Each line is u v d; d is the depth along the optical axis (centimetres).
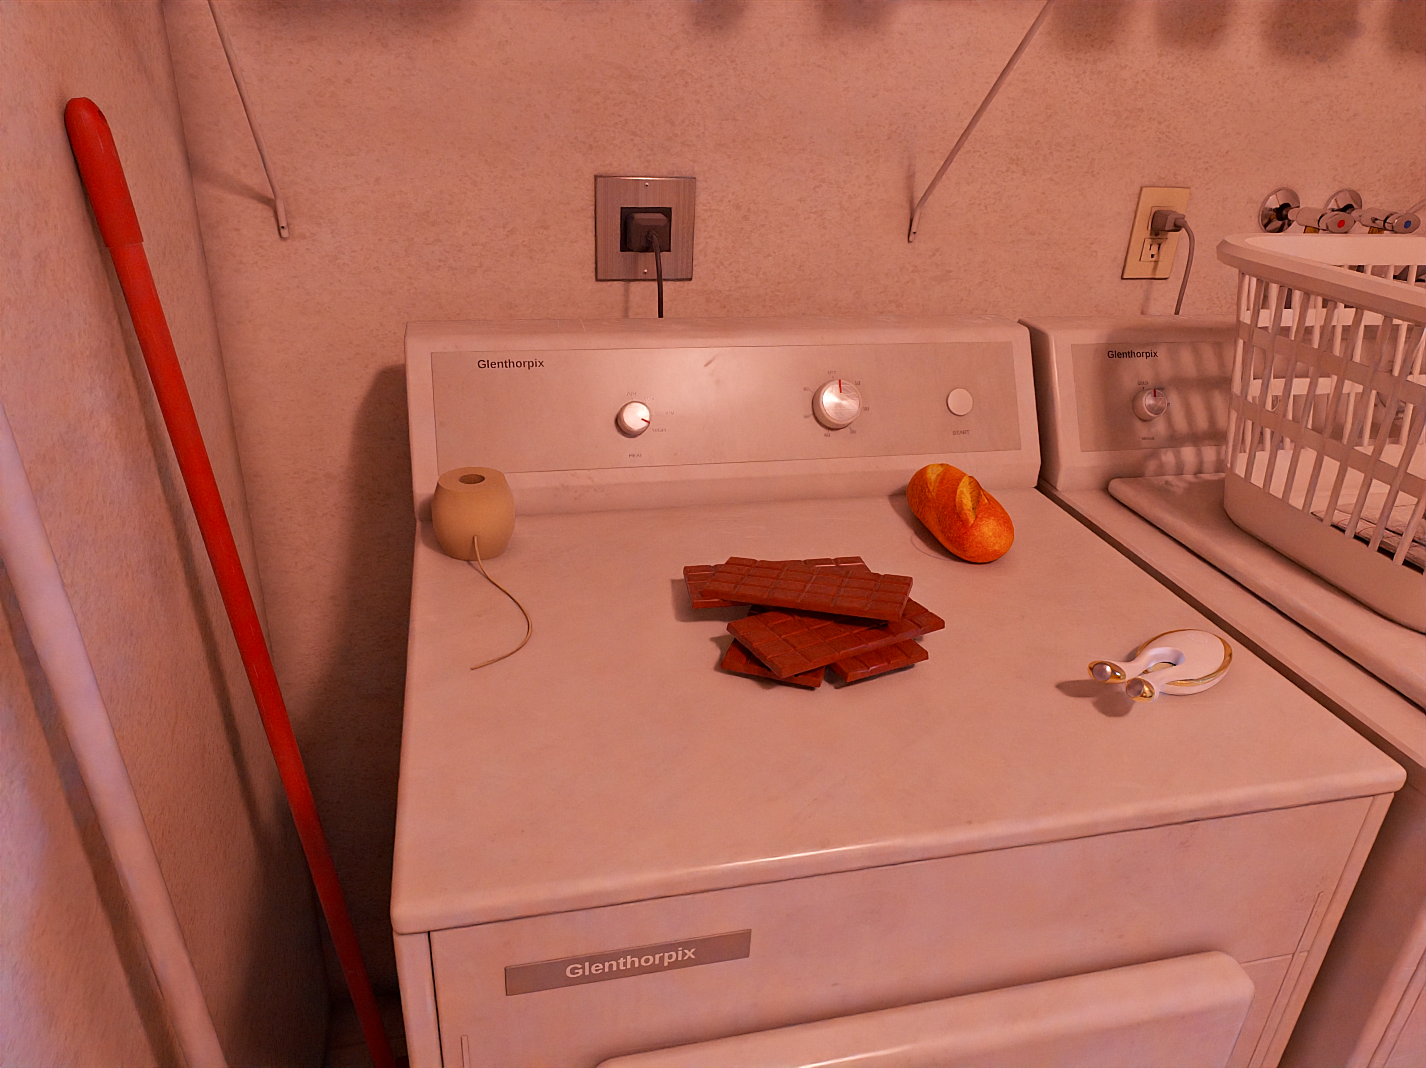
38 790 59.2
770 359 106.2
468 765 65.5
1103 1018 67.1
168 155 94.1
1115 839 65.9
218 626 101.5
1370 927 75.6
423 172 106.7
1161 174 126.2
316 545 121.8
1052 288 129.6
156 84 91.7
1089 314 132.5
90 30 75.6
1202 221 130.4
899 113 115.5
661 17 105.5
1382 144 131.6
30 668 59.1
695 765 66.5
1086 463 112.4
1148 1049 69.4
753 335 106.0
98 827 67.8
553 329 103.2
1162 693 76.8
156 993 77.0
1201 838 67.9
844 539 99.1
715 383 104.6
